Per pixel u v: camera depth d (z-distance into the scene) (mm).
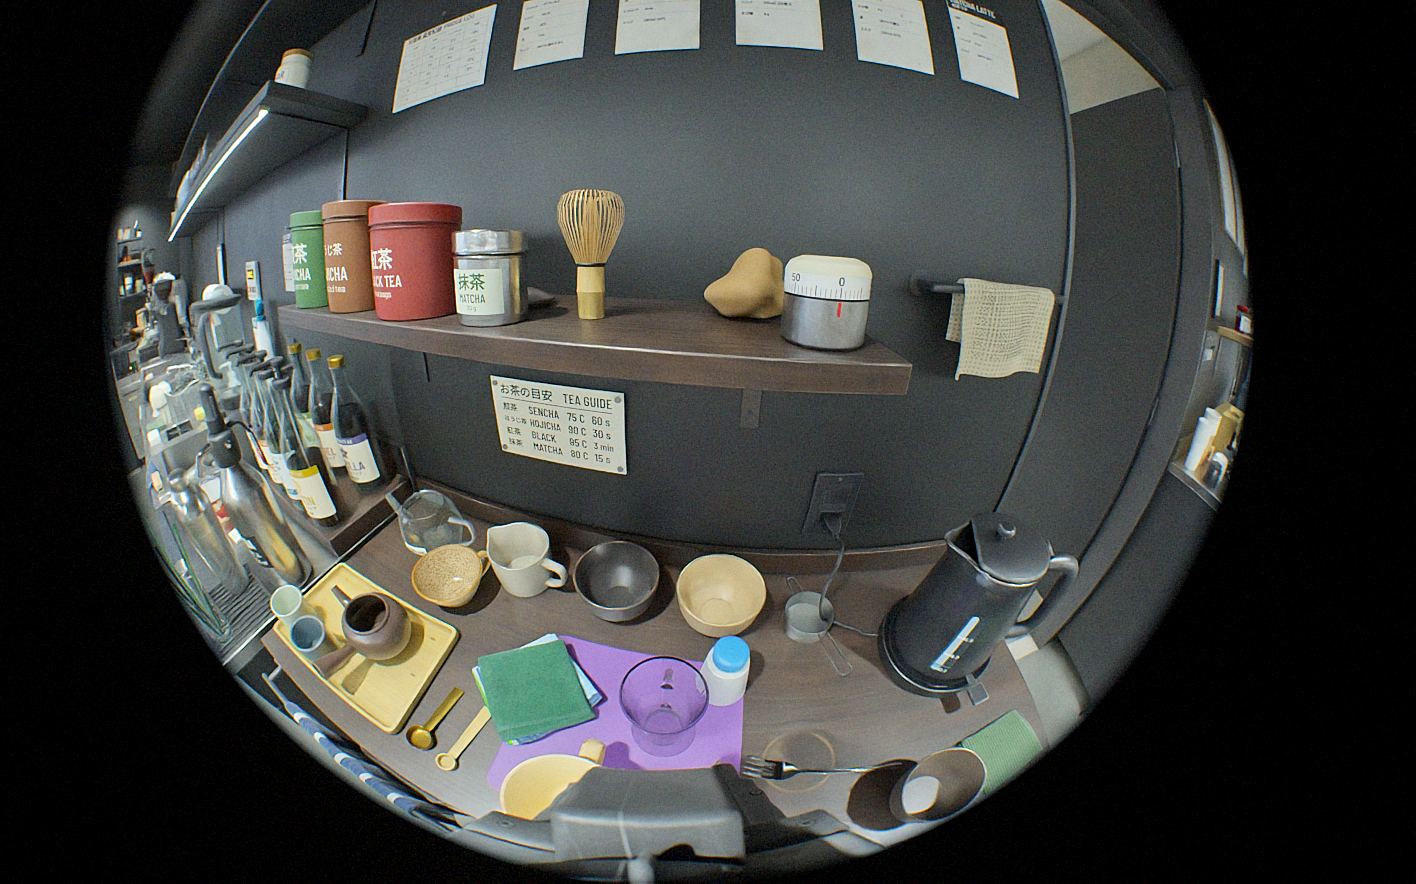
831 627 337
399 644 217
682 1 324
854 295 198
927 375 371
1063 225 298
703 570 418
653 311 326
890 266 355
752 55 331
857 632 319
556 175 391
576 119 374
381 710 130
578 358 212
